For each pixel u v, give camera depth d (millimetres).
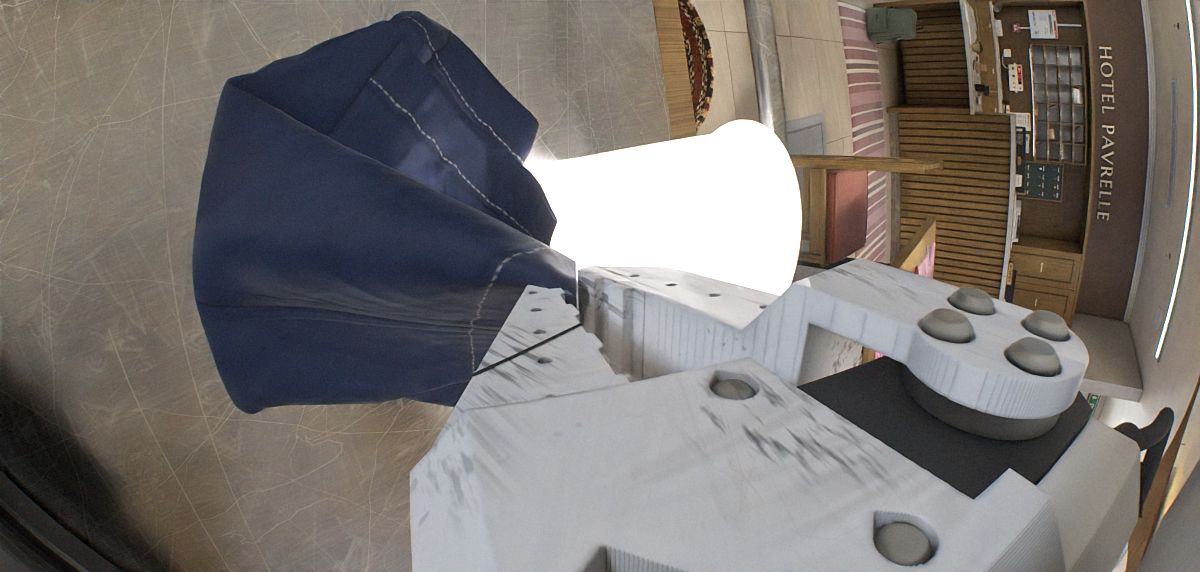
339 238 97
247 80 117
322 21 137
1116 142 3153
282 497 140
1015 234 4162
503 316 118
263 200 100
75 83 80
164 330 111
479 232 98
